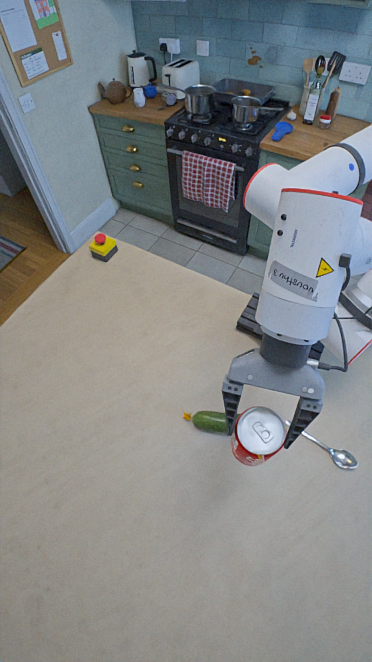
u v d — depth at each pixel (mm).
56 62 1537
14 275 2278
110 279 1014
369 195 2672
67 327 917
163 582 561
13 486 670
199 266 2238
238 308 930
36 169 1753
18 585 559
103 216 2500
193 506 643
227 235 2128
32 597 548
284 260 281
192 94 1663
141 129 1840
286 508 630
